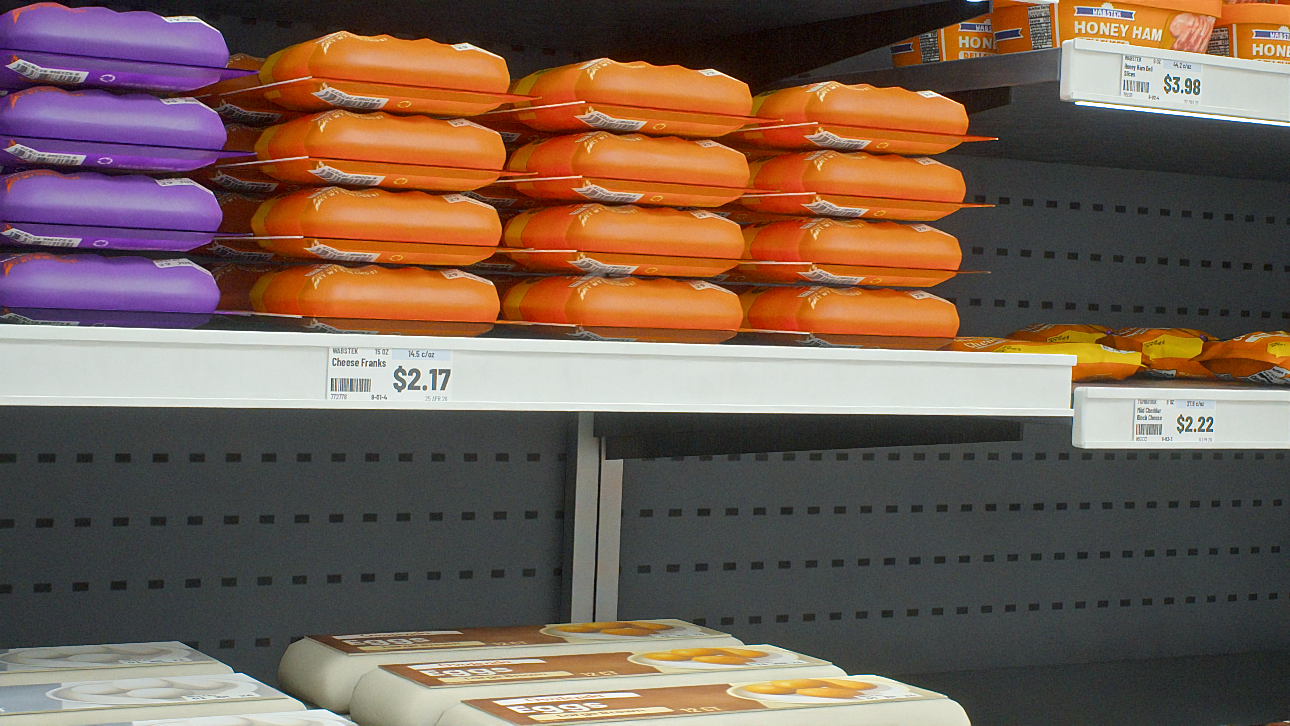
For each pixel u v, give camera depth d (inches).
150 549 67.94
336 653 49.55
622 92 49.27
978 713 75.16
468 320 47.64
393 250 46.81
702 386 48.57
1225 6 60.79
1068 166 85.70
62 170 49.43
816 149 54.68
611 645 52.41
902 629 82.58
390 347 44.69
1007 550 84.96
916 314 53.60
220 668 47.45
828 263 52.11
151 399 42.24
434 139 47.02
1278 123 59.85
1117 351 63.21
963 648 84.08
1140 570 88.44
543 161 50.68
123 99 43.96
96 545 67.09
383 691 46.43
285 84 46.96
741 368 49.06
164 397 42.44
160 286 44.11
